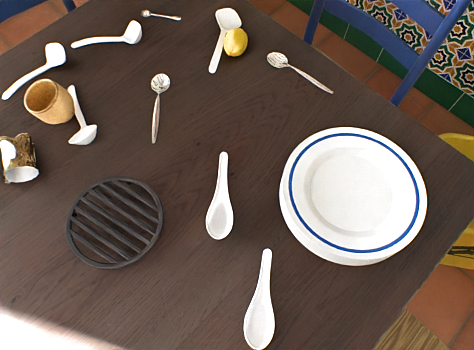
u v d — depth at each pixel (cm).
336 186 71.6
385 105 85.1
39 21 194.7
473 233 106.9
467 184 77.4
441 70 163.7
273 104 84.9
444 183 77.4
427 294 141.4
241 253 71.1
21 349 64.0
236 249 71.4
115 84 86.6
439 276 144.1
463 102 166.1
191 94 85.7
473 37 144.5
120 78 87.3
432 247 72.0
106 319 66.1
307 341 65.0
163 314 66.5
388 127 82.7
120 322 65.9
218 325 65.9
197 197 75.6
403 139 81.5
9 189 75.8
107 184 76.5
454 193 76.5
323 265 70.3
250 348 64.5
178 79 87.4
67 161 78.5
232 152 79.8
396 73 182.0
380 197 70.8
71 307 66.8
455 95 166.7
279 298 67.8
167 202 75.1
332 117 83.6
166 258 70.5
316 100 85.4
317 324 66.1
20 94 85.2
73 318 66.1
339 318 66.6
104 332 65.2
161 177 77.3
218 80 87.4
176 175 77.5
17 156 72.5
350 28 184.0
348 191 71.2
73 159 78.7
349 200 70.5
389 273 69.9
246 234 72.6
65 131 81.4
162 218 71.8
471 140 119.6
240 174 77.7
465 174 78.3
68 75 87.5
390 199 70.6
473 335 135.8
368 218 69.1
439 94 172.3
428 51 99.9
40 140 80.5
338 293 68.3
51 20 195.1
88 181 76.7
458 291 142.0
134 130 81.7
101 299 67.4
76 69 88.3
